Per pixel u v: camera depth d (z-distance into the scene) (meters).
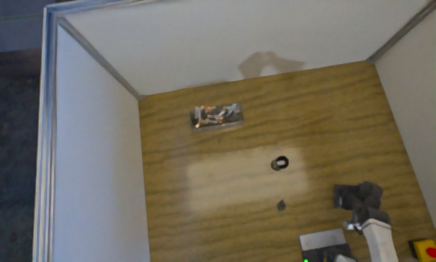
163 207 1.056
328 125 1.133
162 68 0.978
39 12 1.828
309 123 1.138
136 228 0.920
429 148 0.968
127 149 0.963
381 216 0.734
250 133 1.133
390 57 1.096
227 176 1.084
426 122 0.962
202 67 1.024
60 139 0.573
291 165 1.089
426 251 0.922
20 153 1.915
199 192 1.069
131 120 1.060
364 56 1.175
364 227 0.731
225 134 1.135
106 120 0.824
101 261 0.656
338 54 1.110
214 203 1.055
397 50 1.049
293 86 1.189
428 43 0.897
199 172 1.092
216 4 0.688
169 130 1.147
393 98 1.119
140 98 1.176
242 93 1.187
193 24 0.754
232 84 1.201
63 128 0.590
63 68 0.630
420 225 1.010
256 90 1.189
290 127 1.136
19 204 1.817
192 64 0.987
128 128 1.010
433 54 0.885
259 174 1.083
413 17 0.917
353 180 1.065
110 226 0.733
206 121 1.060
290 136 1.124
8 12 1.835
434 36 0.870
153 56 0.886
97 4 0.599
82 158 0.649
